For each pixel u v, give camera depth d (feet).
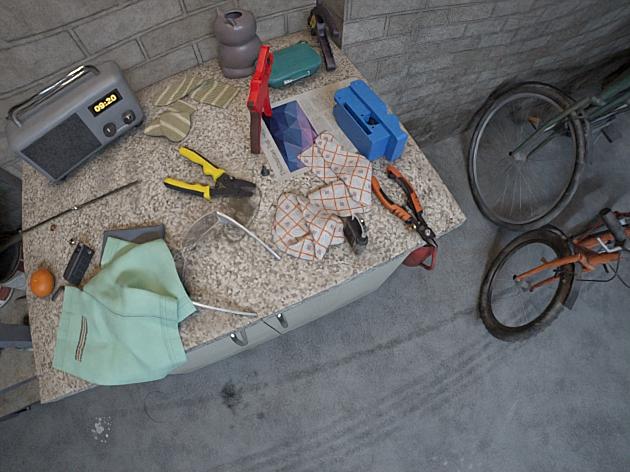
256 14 2.086
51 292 1.625
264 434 3.884
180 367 2.981
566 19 3.517
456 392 4.001
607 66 5.661
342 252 1.693
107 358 1.477
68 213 1.820
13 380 2.440
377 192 1.768
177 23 1.866
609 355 4.013
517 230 4.139
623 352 4.023
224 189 1.803
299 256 1.676
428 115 4.526
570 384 3.886
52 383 1.427
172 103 2.113
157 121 1.987
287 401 4.056
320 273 1.656
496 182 5.203
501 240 4.810
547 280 3.506
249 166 1.894
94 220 1.794
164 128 1.945
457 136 5.562
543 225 3.788
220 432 3.887
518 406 3.834
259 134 1.826
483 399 3.926
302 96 2.088
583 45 4.362
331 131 1.974
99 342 1.517
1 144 1.893
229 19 1.750
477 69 3.861
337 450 3.782
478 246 4.785
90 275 1.665
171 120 1.972
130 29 1.726
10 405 3.537
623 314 4.240
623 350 4.034
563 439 3.619
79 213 1.817
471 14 2.822
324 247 1.641
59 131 1.574
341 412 3.984
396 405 3.988
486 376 4.051
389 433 3.843
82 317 1.546
